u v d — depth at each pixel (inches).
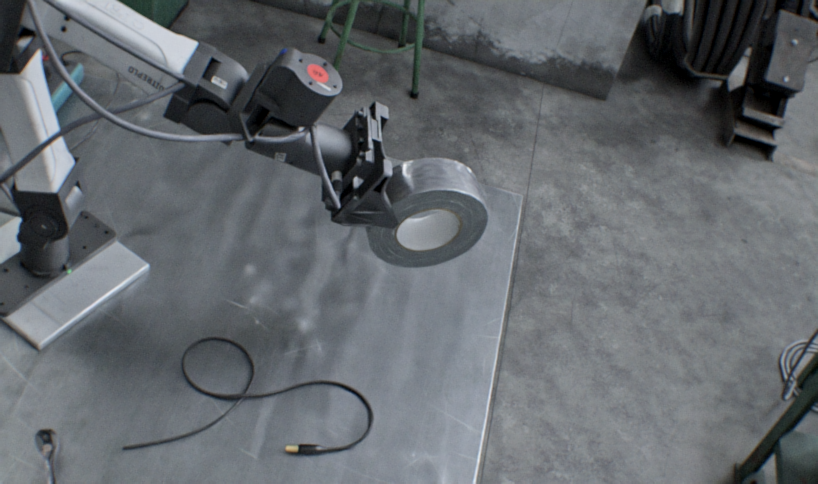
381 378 47.70
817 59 155.75
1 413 41.74
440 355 49.52
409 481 43.78
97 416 42.77
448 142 117.55
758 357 101.87
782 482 80.28
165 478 41.31
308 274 51.68
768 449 84.83
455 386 48.27
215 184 55.20
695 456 90.51
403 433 45.62
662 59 137.15
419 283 52.86
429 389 47.81
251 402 45.12
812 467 82.03
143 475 41.17
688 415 94.06
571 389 93.55
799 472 81.34
